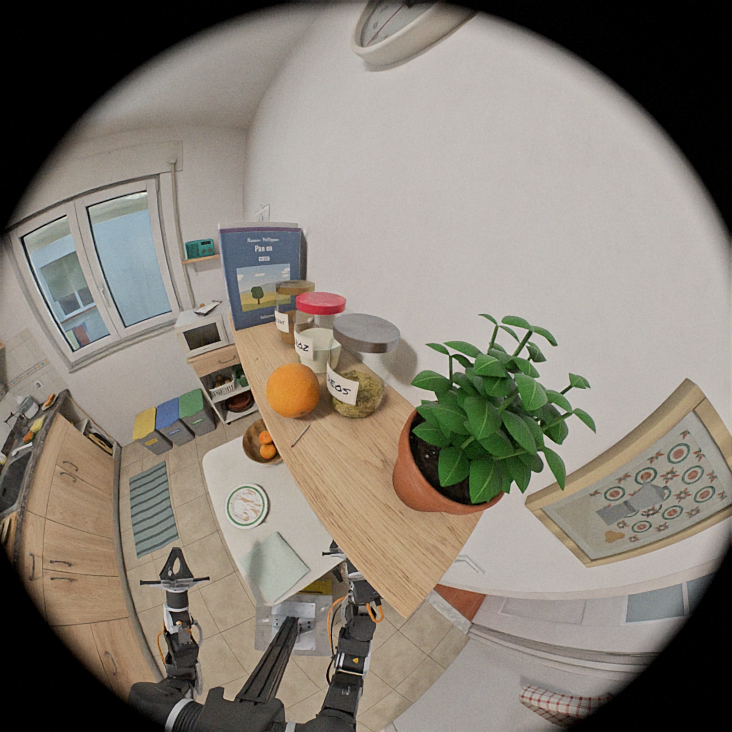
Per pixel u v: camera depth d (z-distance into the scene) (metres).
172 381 1.184
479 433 0.078
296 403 0.205
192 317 0.892
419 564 0.138
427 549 0.150
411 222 0.183
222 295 1.139
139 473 0.894
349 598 0.258
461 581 0.384
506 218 0.108
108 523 0.419
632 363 0.066
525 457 0.084
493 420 0.082
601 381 0.094
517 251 0.117
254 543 0.484
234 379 1.381
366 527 0.163
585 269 0.077
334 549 0.370
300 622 0.393
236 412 1.560
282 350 0.362
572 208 0.059
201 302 1.047
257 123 0.298
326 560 0.502
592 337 0.093
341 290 0.348
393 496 0.193
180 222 0.591
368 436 0.250
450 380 0.137
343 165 0.198
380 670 0.398
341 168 0.204
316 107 0.138
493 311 0.163
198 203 0.588
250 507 0.574
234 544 0.456
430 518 0.177
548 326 0.124
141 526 0.633
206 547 0.777
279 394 0.198
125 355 0.752
